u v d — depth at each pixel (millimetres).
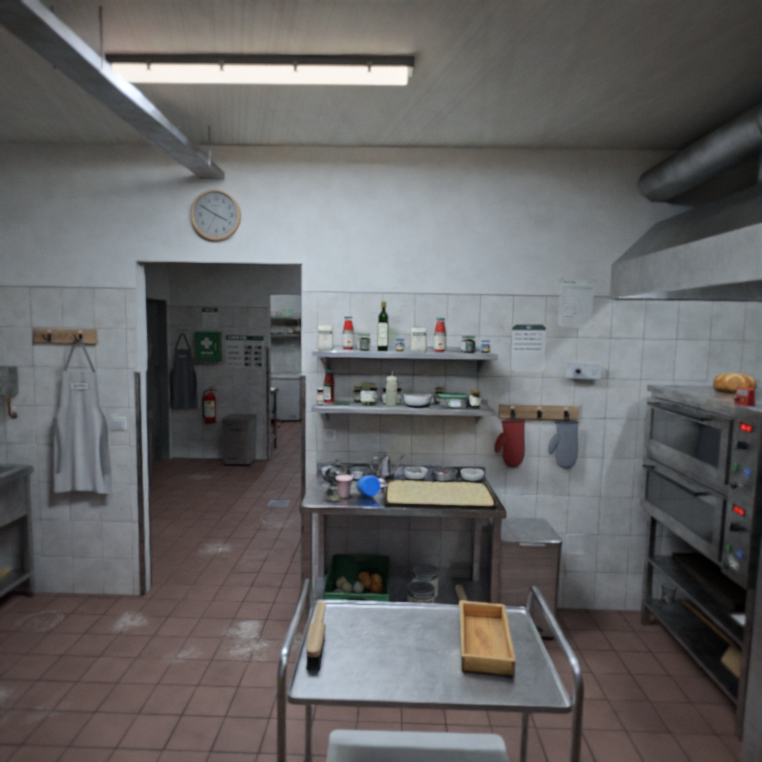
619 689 2720
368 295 3323
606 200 3231
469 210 3256
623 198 3227
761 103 2160
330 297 3329
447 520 3455
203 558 4134
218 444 7153
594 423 3369
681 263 2462
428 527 3463
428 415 3389
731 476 2407
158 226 3311
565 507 3428
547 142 3097
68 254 3342
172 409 7121
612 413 3359
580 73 2255
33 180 3302
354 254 3299
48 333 3371
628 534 3435
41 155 3285
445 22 1896
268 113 2747
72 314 3380
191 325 7002
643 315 3294
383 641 1668
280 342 10426
